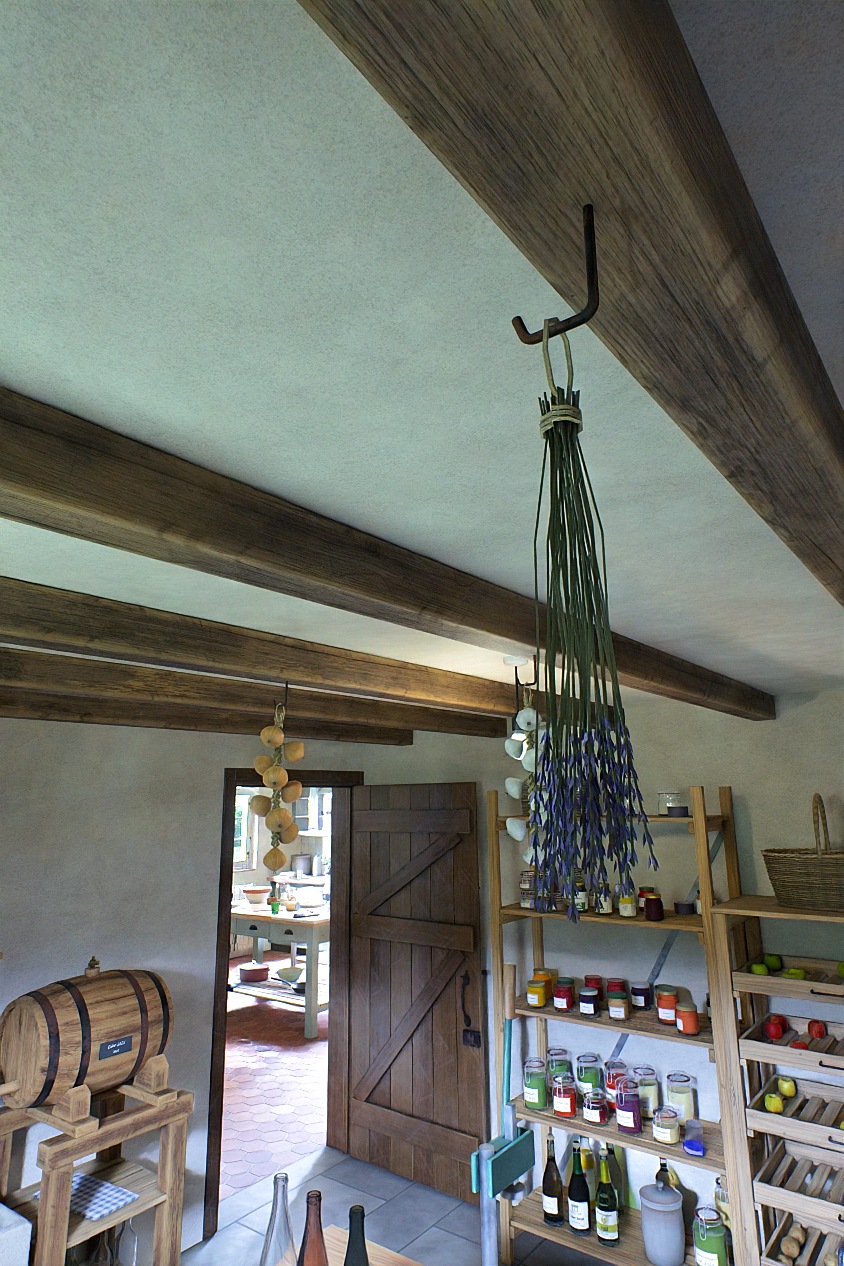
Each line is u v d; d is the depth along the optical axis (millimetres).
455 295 633
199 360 720
